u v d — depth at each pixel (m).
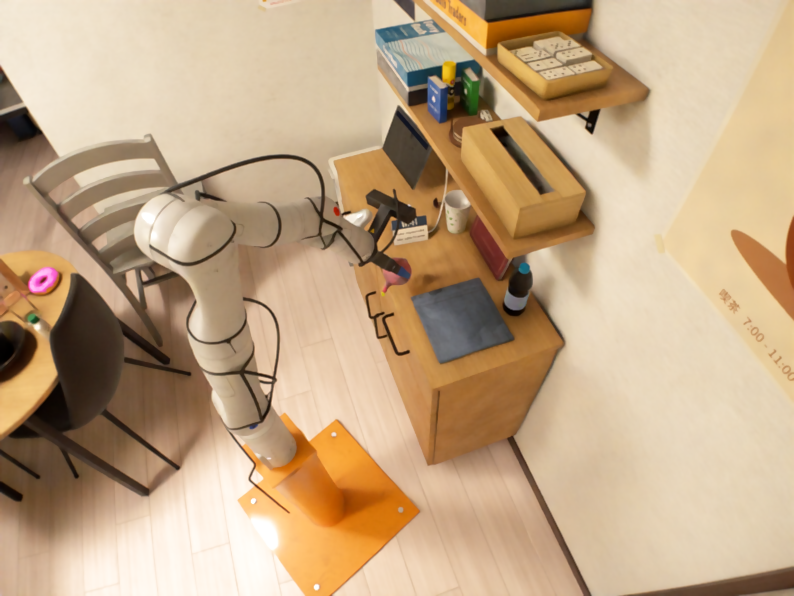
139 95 1.743
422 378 1.166
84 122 1.739
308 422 1.867
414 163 1.381
